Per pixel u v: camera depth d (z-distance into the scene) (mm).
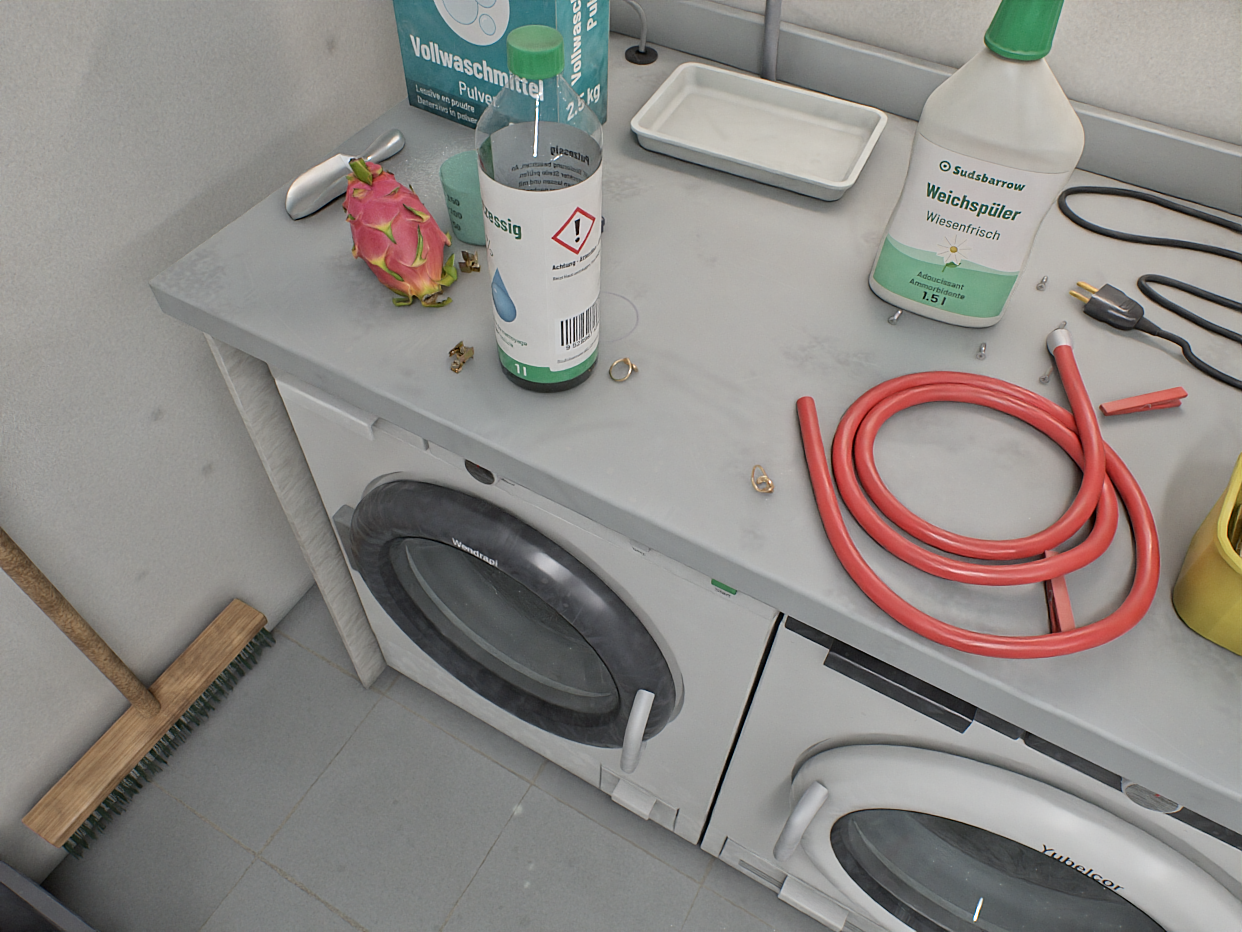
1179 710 561
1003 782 749
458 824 1375
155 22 923
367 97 1243
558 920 1295
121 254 999
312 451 1054
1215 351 767
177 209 1041
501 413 703
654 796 1289
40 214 898
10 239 882
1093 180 925
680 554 654
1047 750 713
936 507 656
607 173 912
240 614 1391
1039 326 782
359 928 1282
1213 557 555
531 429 694
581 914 1300
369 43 1204
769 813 1109
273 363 776
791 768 987
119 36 895
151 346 1088
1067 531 627
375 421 910
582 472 668
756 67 1039
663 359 745
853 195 898
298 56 1106
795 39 993
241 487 1345
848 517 648
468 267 800
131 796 1287
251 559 1439
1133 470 682
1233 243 863
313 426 1004
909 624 583
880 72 971
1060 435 687
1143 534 629
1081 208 893
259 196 1143
